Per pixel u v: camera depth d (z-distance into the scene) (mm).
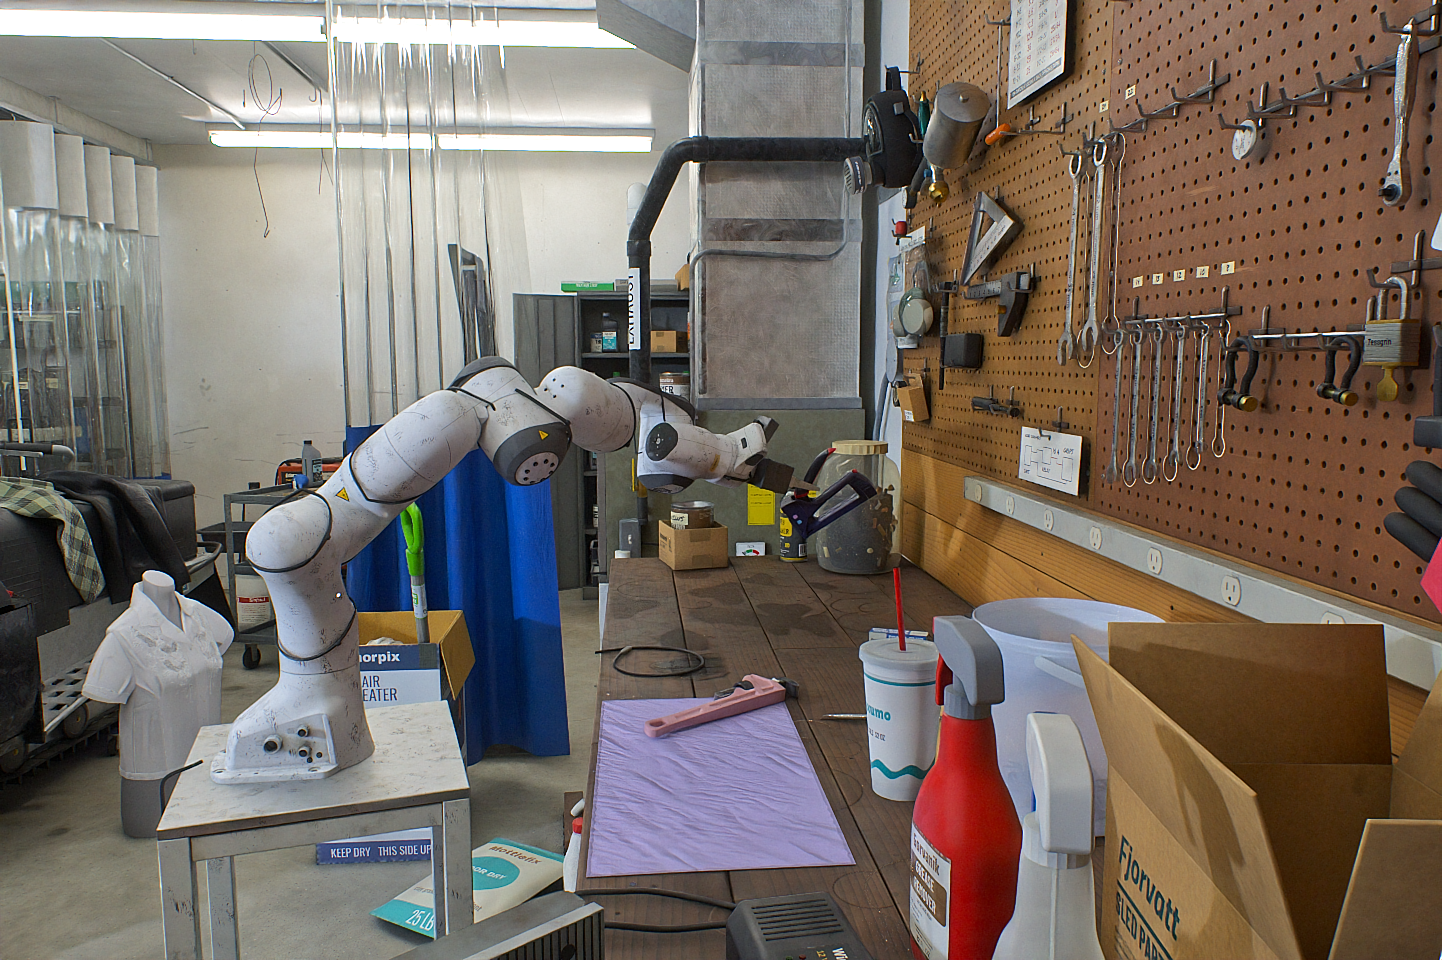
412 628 3253
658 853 1002
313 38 3797
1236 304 1114
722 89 2729
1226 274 1132
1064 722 570
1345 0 938
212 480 6372
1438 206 833
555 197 6340
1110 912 790
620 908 904
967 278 1911
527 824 3174
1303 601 966
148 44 4192
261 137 5598
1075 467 1482
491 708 3598
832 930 767
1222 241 1138
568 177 6332
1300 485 1011
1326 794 791
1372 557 913
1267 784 792
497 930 519
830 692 1488
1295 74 1010
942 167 1908
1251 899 548
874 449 2282
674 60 3000
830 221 2792
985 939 744
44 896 2757
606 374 6461
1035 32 1605
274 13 3707
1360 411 926
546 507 3393
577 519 6064
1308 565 1000
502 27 3846
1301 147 1002
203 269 6221
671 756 1246
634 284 2813
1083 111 1483
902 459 2513
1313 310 988
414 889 2675
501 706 3603
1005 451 1812
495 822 3189
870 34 2890
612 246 6403
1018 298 1692
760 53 2725
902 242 2307
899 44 2581
